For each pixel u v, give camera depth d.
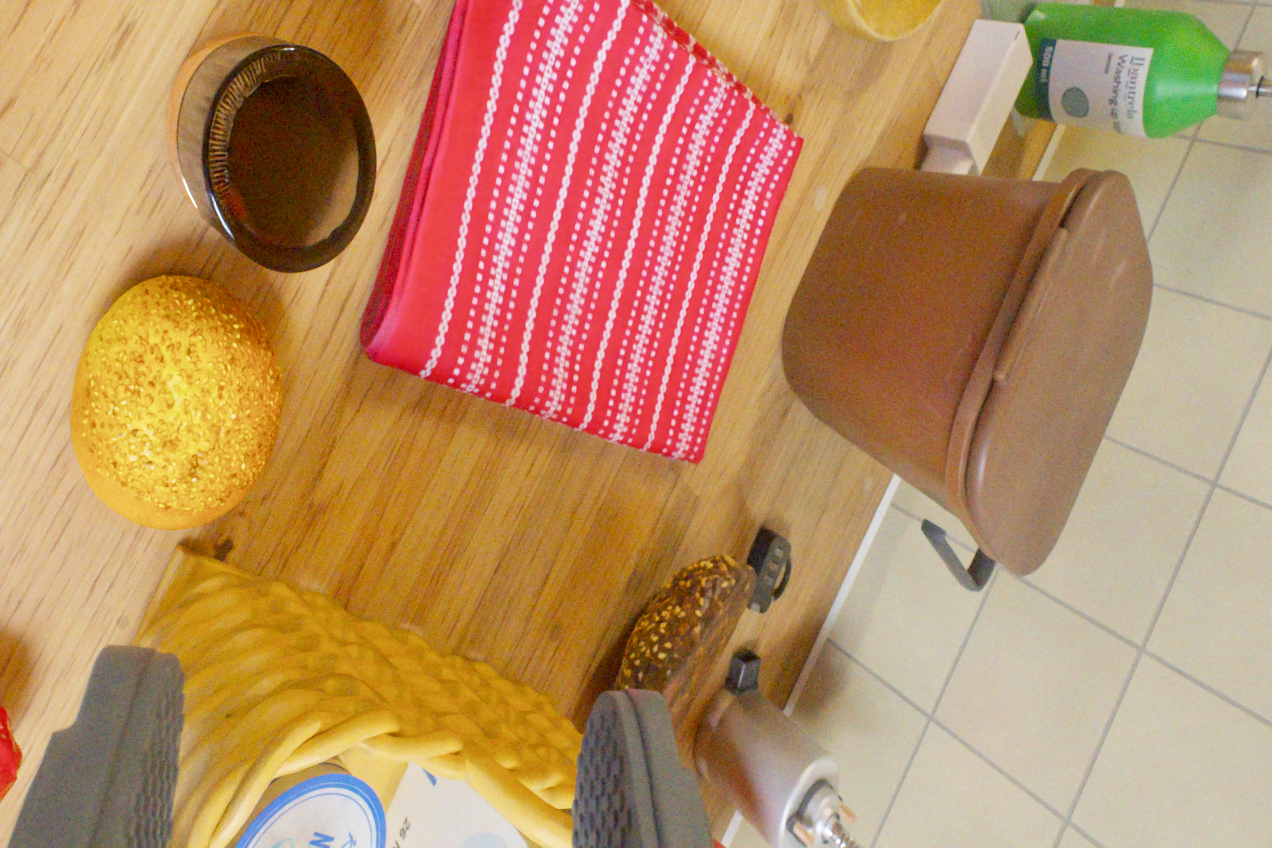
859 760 0.650
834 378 0.533
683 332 0.496
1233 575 0.555
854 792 0.644
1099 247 0.462
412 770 0.450
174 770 0.157
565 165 0.414
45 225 0.298
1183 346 0.620
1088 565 0.606
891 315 0.510
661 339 0.486
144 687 0.136
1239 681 0.534
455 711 0.362
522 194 0.402
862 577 0.699
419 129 0.370
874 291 0.524
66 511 0.325
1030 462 0.476
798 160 0.538
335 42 0.343
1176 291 0.636
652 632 0.500
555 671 0.516
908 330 0.499
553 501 0.480
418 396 0.408
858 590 0.698
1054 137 0.735
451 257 0.379
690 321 0.498
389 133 0.367
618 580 0.531
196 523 0.334
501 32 0.373
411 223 0.361
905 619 0.667
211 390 0.312
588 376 0.457
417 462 0.417
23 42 0.281
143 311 0.303
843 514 0.678
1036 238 0.458
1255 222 0.622
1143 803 0.540
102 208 0.307
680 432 0.509
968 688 0.623
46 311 0.304
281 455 0.373
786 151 0.495
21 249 0.295
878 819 0.627
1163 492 0.595
